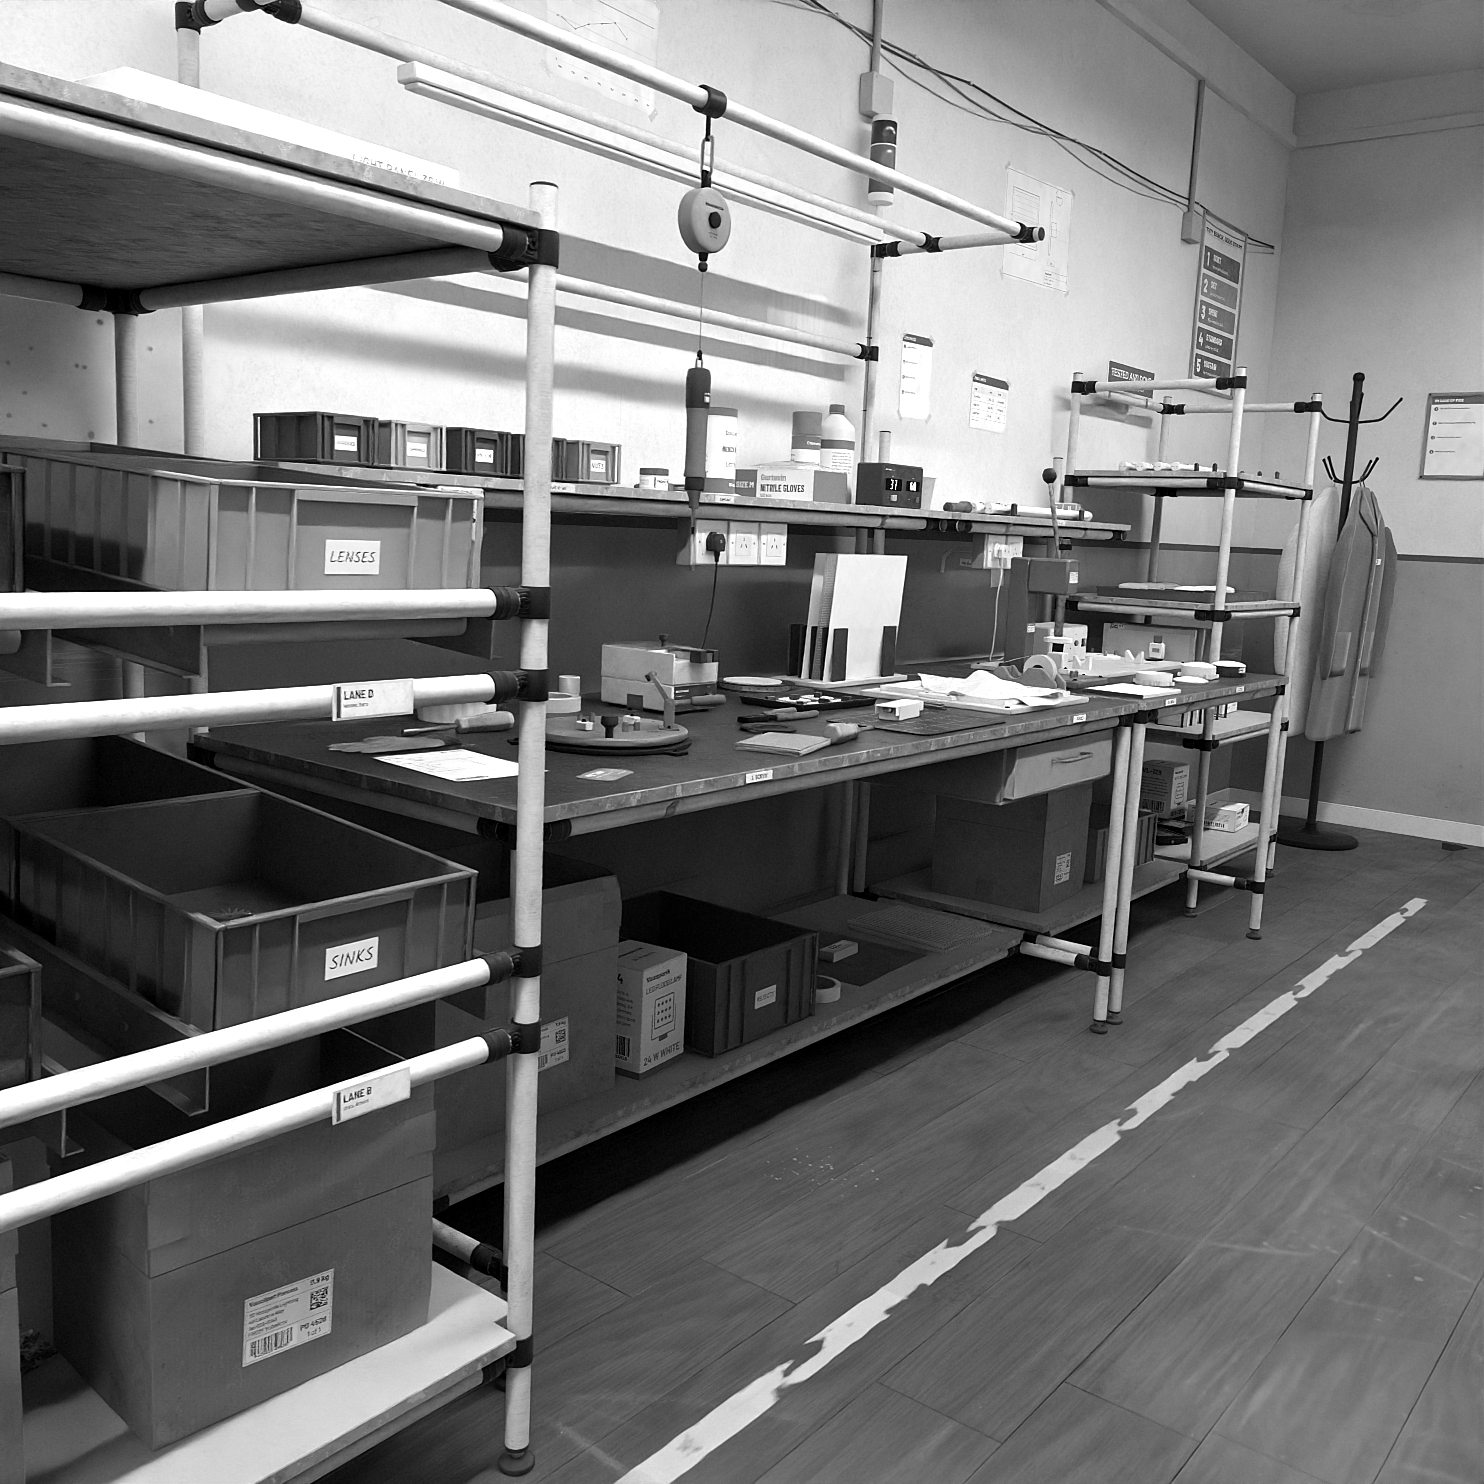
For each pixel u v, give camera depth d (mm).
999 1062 2911
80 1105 1474
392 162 1340
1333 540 5206
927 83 3486
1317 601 5205
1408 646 5447
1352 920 4173
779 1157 2424
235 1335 1382
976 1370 1829
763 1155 2429
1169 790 4644
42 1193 1109
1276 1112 2716
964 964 3005
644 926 2782
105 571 1299
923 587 3778
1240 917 4149
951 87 3574
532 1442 1646
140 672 1988
